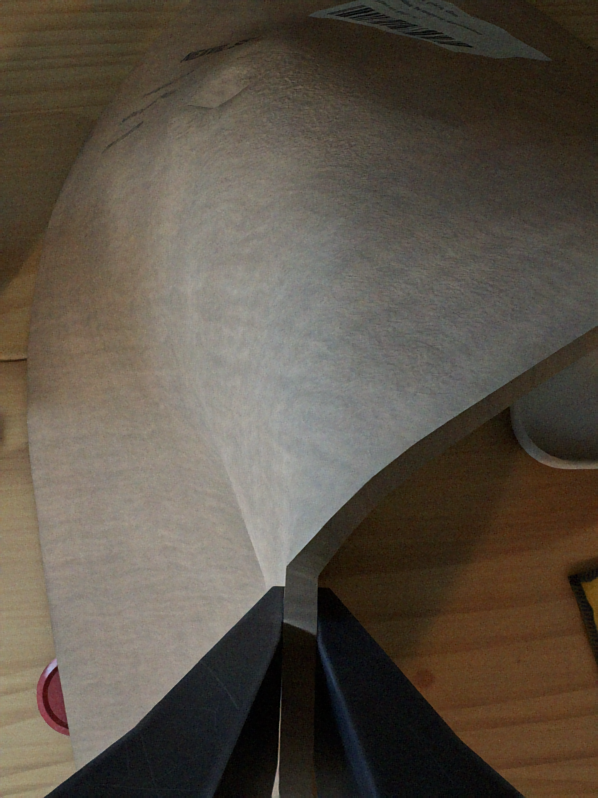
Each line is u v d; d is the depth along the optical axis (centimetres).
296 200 17.8
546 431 35.7
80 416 35.2
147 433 32.7
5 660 35.9
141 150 28.4
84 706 34.6
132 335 30.1
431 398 12.2
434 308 13.8
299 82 21.7
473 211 16.0
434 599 35.4
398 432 11.8
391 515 36.0
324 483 11.6
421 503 36.0
